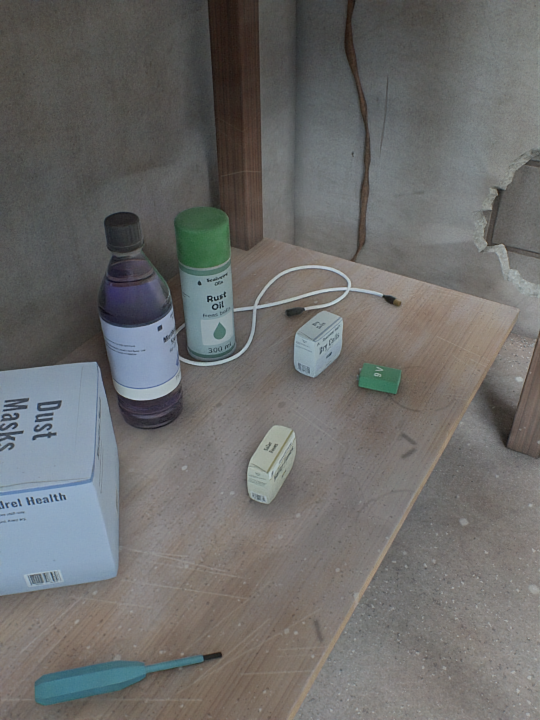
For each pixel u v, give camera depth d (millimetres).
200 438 727
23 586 578
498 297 1181
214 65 894
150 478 684
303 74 1147
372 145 1150
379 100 1102
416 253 1219
